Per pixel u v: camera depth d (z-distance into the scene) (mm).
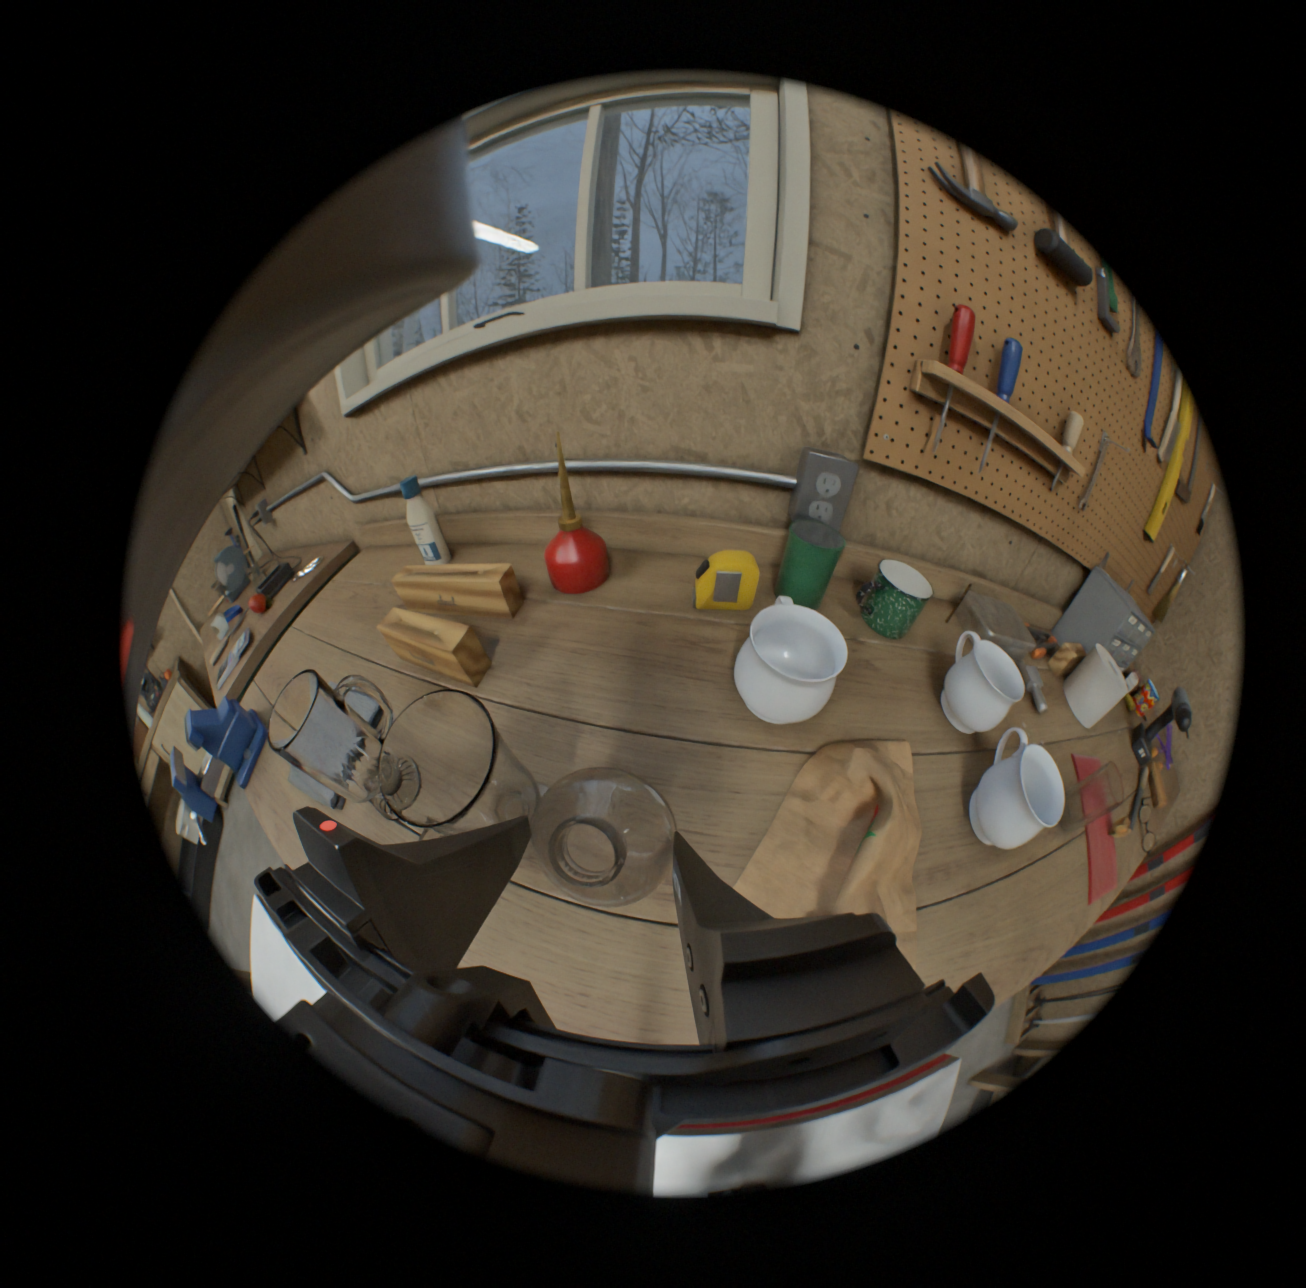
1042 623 433
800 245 159
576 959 144
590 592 427
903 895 161
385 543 547
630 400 355
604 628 381
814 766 260
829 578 380
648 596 425
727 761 271
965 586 436
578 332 282
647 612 406
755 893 187
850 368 275
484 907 64
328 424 317
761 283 245
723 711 308
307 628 346
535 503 485
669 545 492
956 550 417
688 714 305
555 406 363
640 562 481
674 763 269
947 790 234
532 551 502
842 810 226
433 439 392
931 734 283
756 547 472
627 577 453
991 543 384
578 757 266
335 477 425
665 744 281
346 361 228
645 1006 120
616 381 335
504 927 151
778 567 490
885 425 301
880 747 260
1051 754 233
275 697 230
